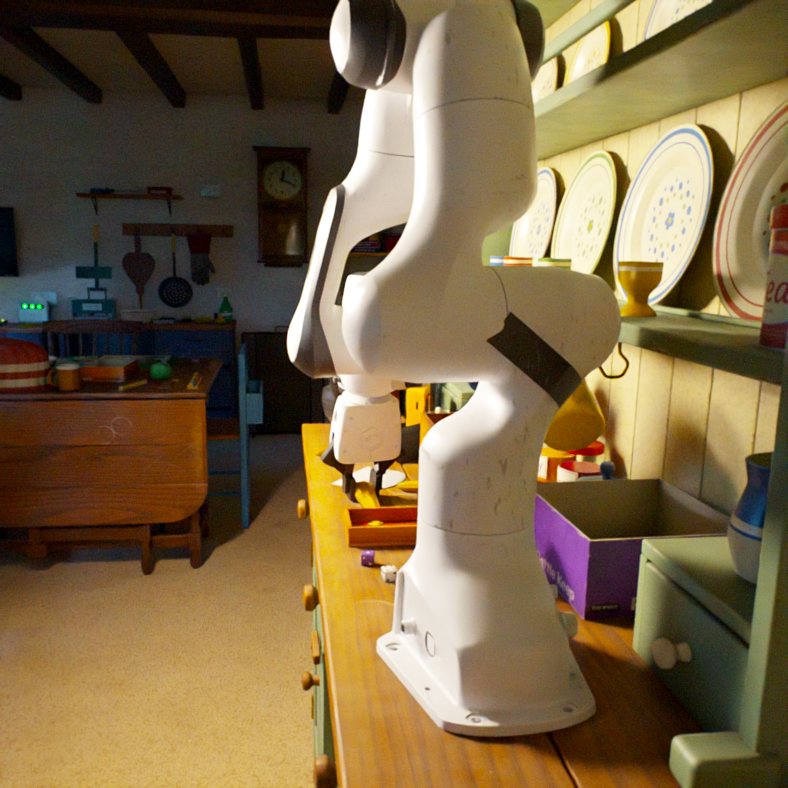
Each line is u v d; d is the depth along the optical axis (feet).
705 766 1.823
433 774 1.933
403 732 2.099
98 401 9.141
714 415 3.098
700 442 3.204
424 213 2.251
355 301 2.201
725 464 3.024
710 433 3.128
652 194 3.514
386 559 3.268
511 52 2.255
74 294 16.258
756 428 2.836
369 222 3.056
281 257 16.204
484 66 2.215
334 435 3.936
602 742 2.069
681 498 3.276
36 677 7.454
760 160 2.675
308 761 6.295
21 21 8.428
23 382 9.158
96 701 7.078
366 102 2.959
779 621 1.790
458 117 2.216
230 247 16.459
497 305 2.188
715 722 2.055
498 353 2.219
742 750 1.867
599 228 4.068
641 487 3.447
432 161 2.260
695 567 2.261
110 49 12.336
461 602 2.249
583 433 3.202
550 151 4.664
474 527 2.310
